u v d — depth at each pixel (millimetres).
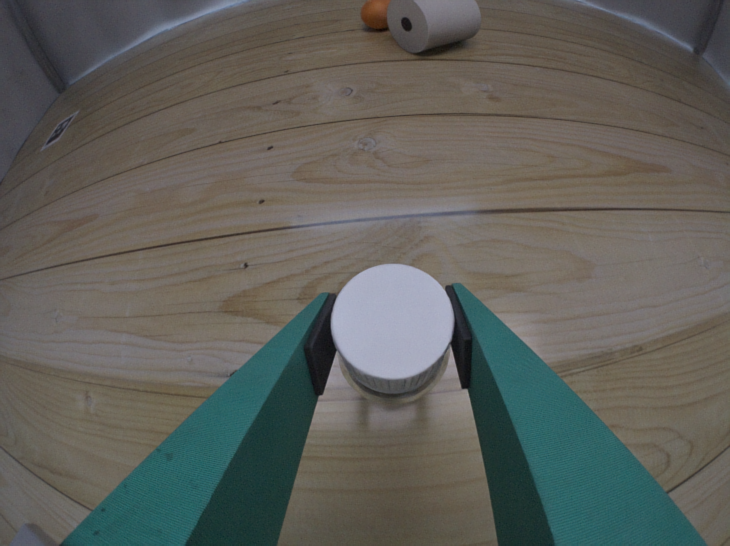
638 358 146
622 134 229
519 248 185
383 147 229
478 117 239
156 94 325
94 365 171
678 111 255
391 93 260
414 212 201
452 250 188
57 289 204
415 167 218
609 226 187
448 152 223
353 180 217
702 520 79
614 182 203
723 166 212
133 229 220
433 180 212
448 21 251
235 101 280
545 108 244
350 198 210
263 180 225
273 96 275
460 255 186
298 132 245
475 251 186
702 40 366
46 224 247
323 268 189
